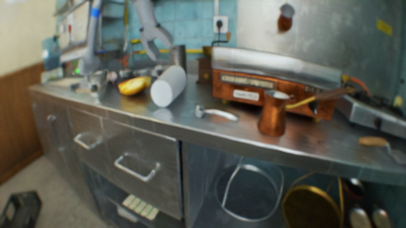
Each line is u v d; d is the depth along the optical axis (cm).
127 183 56.5
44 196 106.1
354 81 59.5
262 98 44.2
